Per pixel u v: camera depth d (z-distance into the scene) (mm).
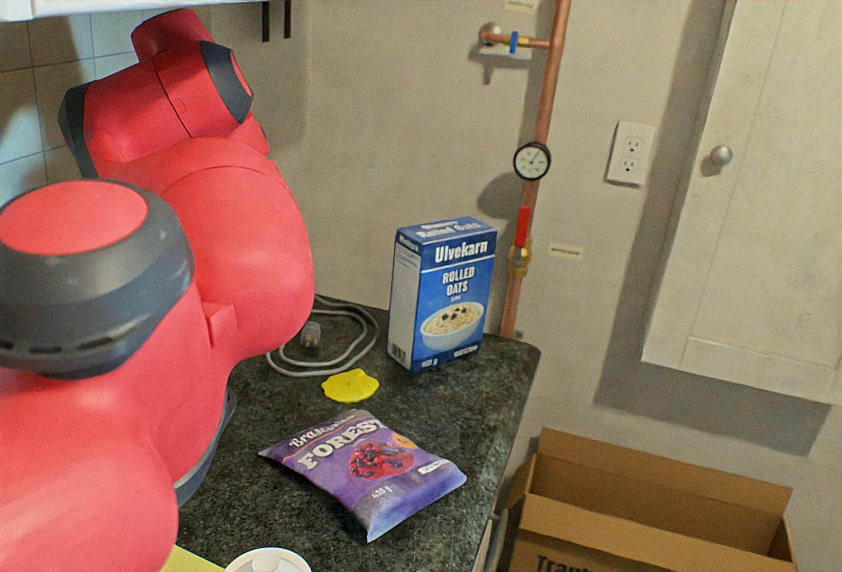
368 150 1521
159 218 349
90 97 658
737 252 1214
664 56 1274
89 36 869
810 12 1041
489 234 1005
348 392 958
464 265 999
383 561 712
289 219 473
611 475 1598
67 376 318
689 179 1189
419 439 893
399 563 711
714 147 1151
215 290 422
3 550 263
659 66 1283
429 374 1032
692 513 1577
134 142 668
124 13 919
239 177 478
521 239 1382
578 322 1534
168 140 681
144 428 349
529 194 1375
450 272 987
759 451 1526
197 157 497
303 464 794
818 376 1249
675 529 1607
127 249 327
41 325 308
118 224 332
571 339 1555
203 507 755
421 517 771
